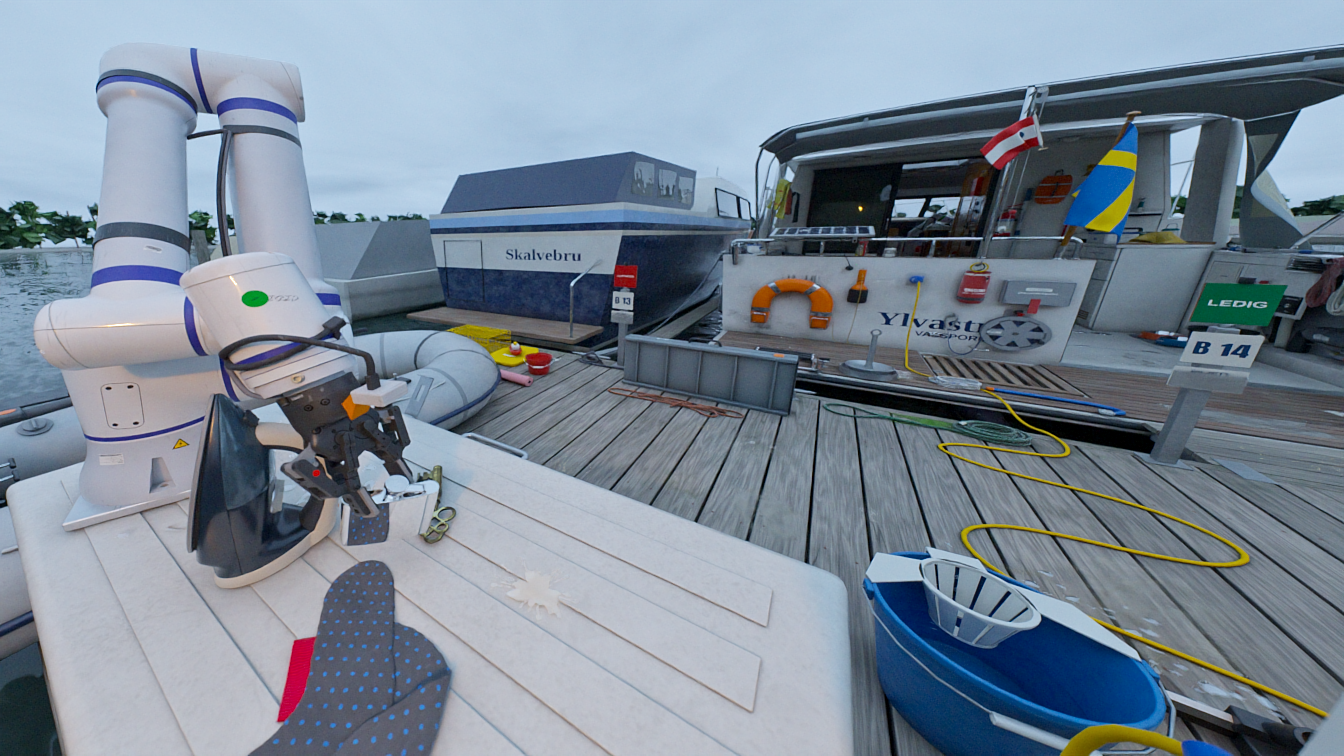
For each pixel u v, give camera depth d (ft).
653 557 1.493
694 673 1.097
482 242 13.918
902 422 5.589
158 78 1.956
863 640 2.623
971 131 12.069
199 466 1.268
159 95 1.922
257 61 2.206
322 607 1.311
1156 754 2.033
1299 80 7.745
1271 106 8.571
